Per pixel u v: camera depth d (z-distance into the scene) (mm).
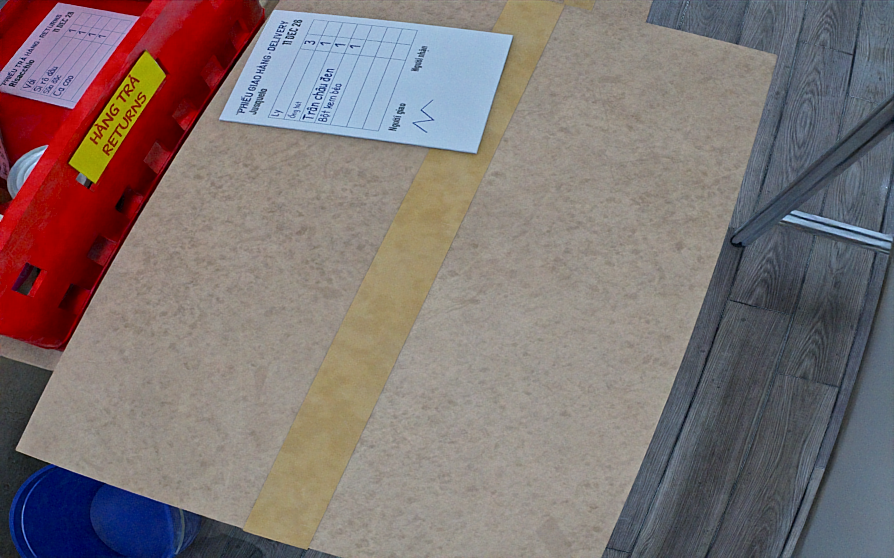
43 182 551
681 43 689
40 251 585
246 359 601
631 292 613
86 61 791
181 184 652
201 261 628
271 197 645
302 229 635
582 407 585
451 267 622
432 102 666
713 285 1569
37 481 1246
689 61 683
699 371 1512
